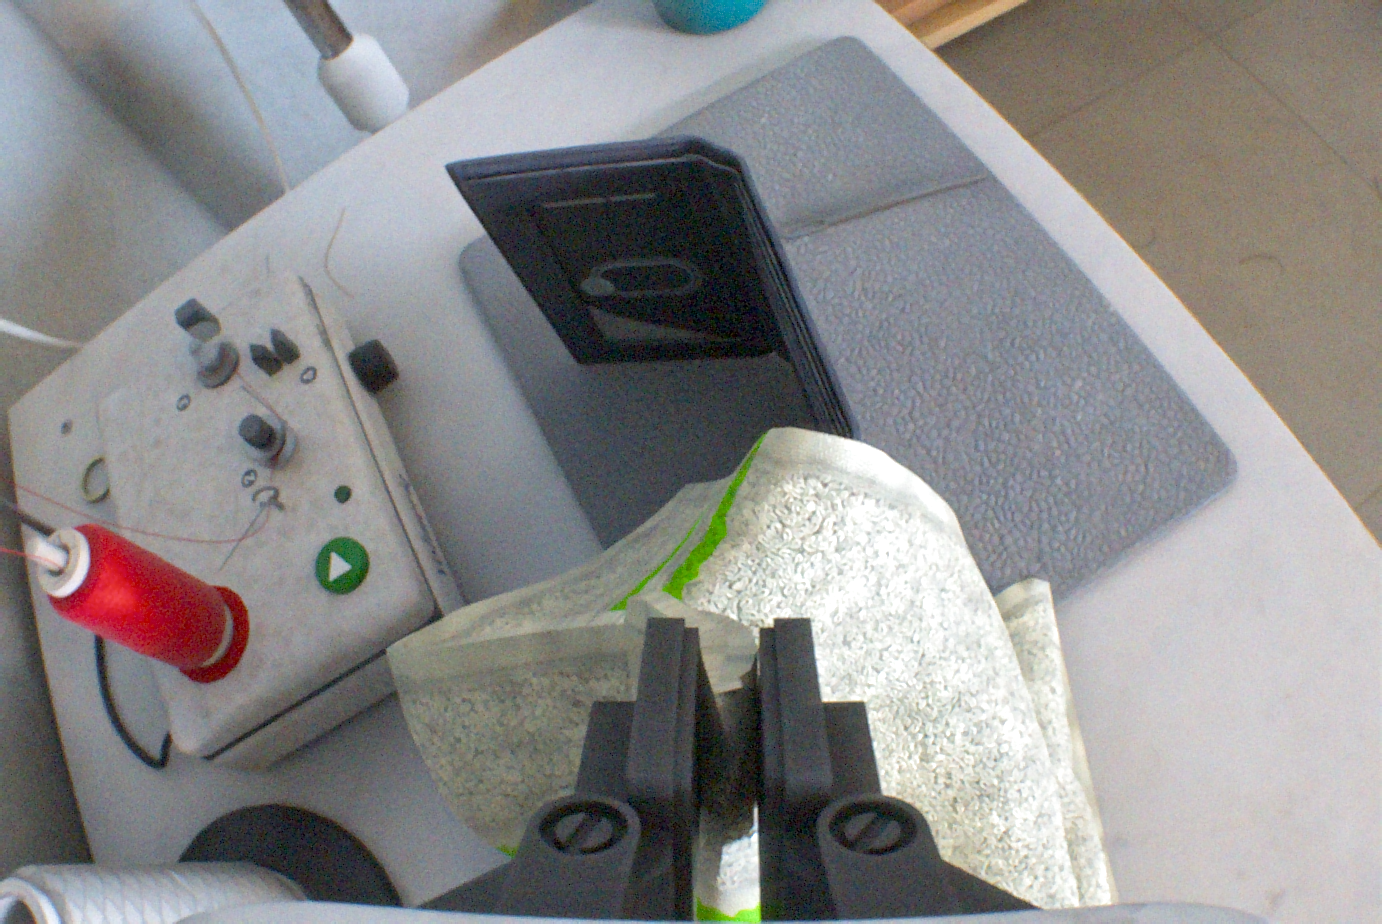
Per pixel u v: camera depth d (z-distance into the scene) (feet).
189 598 0.900
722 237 0.937
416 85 3.387
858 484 0.670
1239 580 0.929
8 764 1.096
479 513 1.154
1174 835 0.850
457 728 0.660
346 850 1.002
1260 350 3.504
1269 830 0.826
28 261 1.851
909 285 1.130
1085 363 1.045
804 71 1.293
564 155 0.861
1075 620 0.956
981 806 0.741
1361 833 0.797
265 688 0.951
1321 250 3.596
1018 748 0.746
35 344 1.736
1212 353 1.029
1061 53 4.255
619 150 0.848
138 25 2.643
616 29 1.426
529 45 1.456
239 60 2.941
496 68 1.451
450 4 3.195
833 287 1.150
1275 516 0.944
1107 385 1.030
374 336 1.294
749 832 0.490
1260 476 0.964
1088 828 0.827
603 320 1.099
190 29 2.758
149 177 2.856
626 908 0.326
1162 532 0.955
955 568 0.752
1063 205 1.142
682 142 0.834
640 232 0.946
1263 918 0.233
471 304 1.276
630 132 1.333
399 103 2.388
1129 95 4.086
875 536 0.688
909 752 0.738
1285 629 0.898
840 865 0.333
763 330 1.081
